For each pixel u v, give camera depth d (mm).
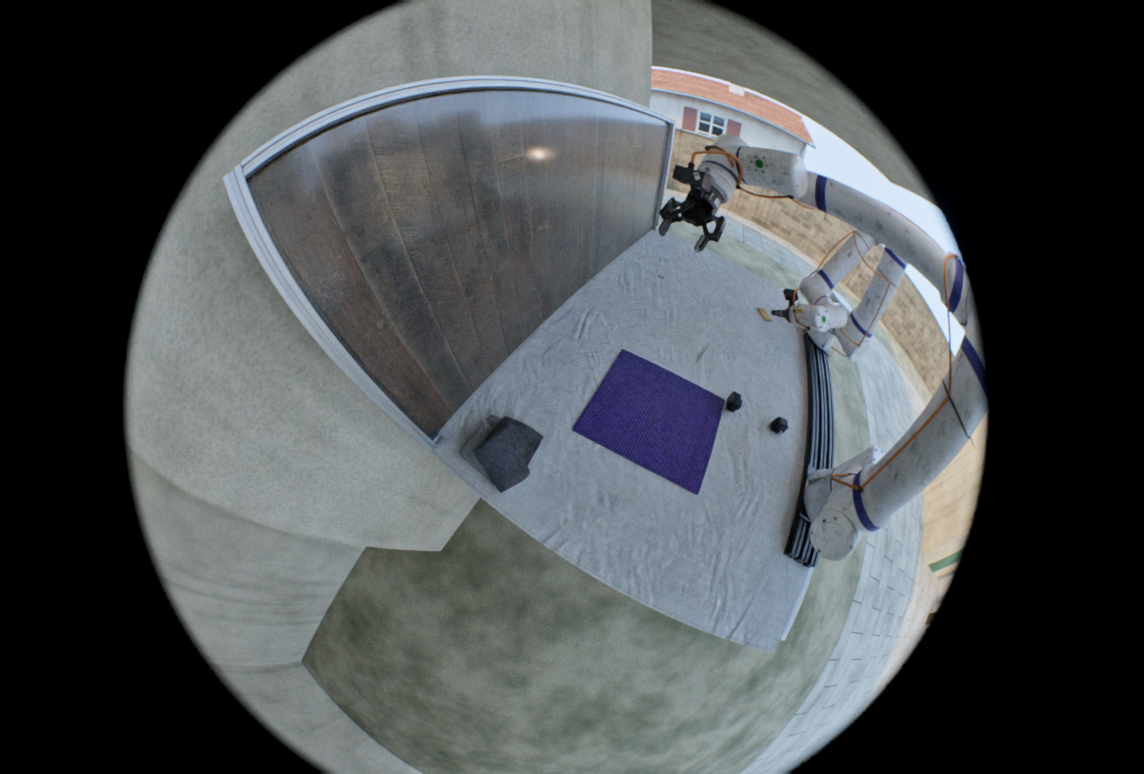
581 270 986
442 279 490
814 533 362
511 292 713
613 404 774
